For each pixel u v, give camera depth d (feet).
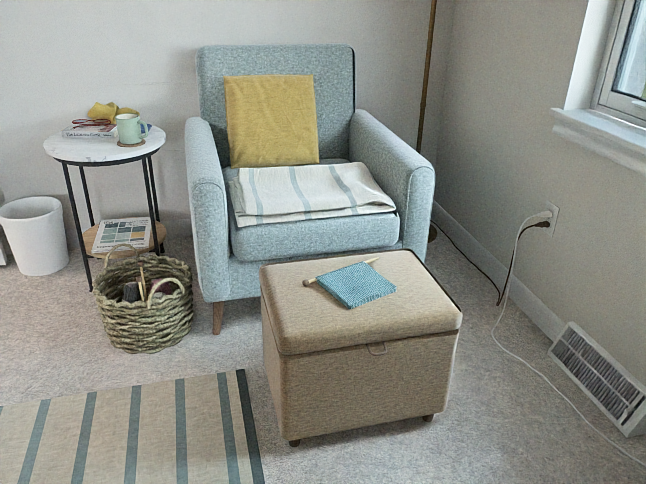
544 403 5.405
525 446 4.924
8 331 6.252
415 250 6.235
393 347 4.479
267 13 7.223
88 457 4.704
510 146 6.800
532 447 4.916
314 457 4.771
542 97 6.097
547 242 6.270
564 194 5.899
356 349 4.391
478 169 7.614
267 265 5.191
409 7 7.650
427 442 4.943
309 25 7.427
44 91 6.993
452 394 5.491
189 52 7.208
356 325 4.327
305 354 4.324
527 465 4.740
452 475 4.633
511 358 6.004
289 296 4.634
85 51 6.897
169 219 8.236
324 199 5.871
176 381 5.556
